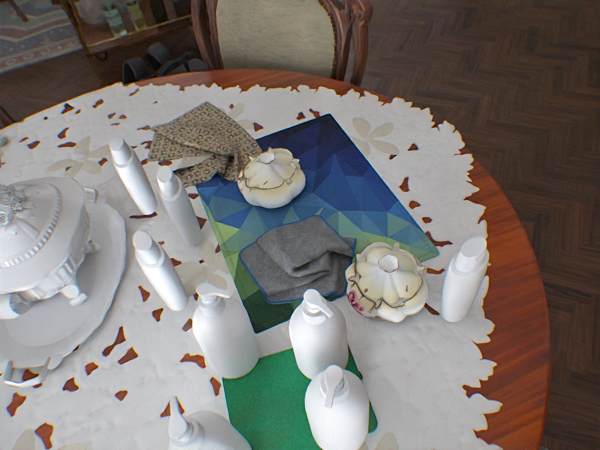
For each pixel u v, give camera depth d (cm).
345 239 85.5
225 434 55.8
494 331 72.7
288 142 104.4
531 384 67.2
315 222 89.1
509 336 72.0
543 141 206.2
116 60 285.2
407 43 264.7
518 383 67.5
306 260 80.1
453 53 254.2
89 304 82.6
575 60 239.6
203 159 103.3
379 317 73.3
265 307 79.0
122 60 284.5
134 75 183.2
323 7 115.2
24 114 259.4
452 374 69.2
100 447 67.8
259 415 68.0
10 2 319.4
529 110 219.6
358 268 75.5
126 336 78.6
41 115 120.1
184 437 51.5
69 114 119.9
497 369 69.0
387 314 72.1
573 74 232.8
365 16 109.2
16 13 338.7
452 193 90.7
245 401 69.5
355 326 75.5
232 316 64.5
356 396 56.0
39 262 70.7
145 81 126.1
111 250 89.7
